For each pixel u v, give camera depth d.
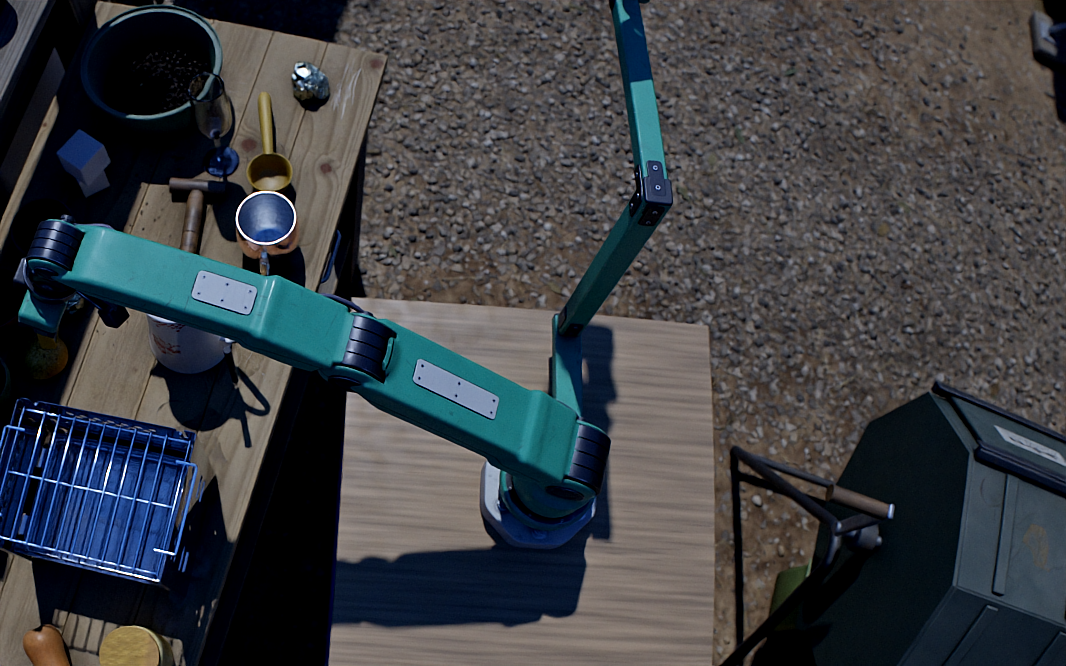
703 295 2.219
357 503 1.399
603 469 1.123
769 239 2.221
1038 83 2.185
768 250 2.216
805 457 2.109
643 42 0.946
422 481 1.393
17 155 1.794
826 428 2.115
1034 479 1.123
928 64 2.247
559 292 2.269
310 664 2.190
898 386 2.103
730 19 2.351
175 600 1.389
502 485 1.279
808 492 2.096
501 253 2.306
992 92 2.202
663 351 1.378
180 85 1.515
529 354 1.406
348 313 1.005
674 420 1.357
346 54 1.521
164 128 1.484
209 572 1.390
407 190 2.374
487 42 2.428
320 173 1.484
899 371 2.111
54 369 1.456
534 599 1.339
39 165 1.554
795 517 2.091
